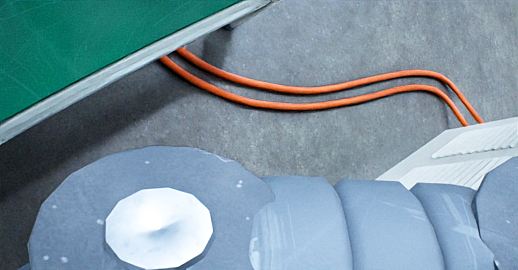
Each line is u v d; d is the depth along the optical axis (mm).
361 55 1321
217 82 1083
